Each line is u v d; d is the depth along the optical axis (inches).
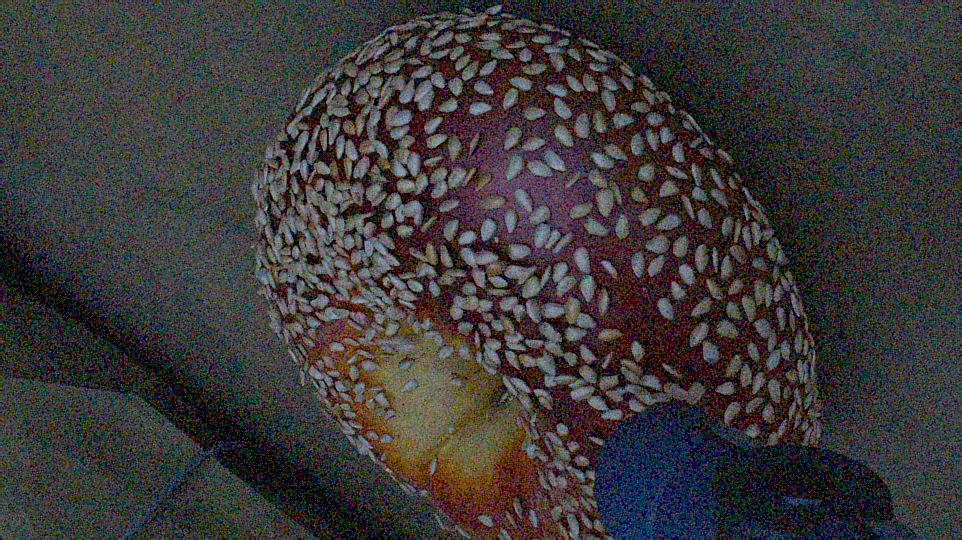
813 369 5.20
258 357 9.95
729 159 5.02
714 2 4.77
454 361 5.87
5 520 9.76
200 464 10.48
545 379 4.74
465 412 6.04
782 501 3.43
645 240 4.49
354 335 5.70
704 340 4.57
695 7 4.85
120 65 8.37
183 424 10.86
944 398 5.27
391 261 4.88
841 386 5.65
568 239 4.40
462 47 4.95
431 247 4.72
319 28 6.59
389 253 4.90
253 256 8.85
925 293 4.98
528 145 4.54
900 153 4.64
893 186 4.76
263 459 11.38
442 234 4.69
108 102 8.85
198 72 7.73
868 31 4.41
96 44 8.41
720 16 4.79
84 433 10.40
